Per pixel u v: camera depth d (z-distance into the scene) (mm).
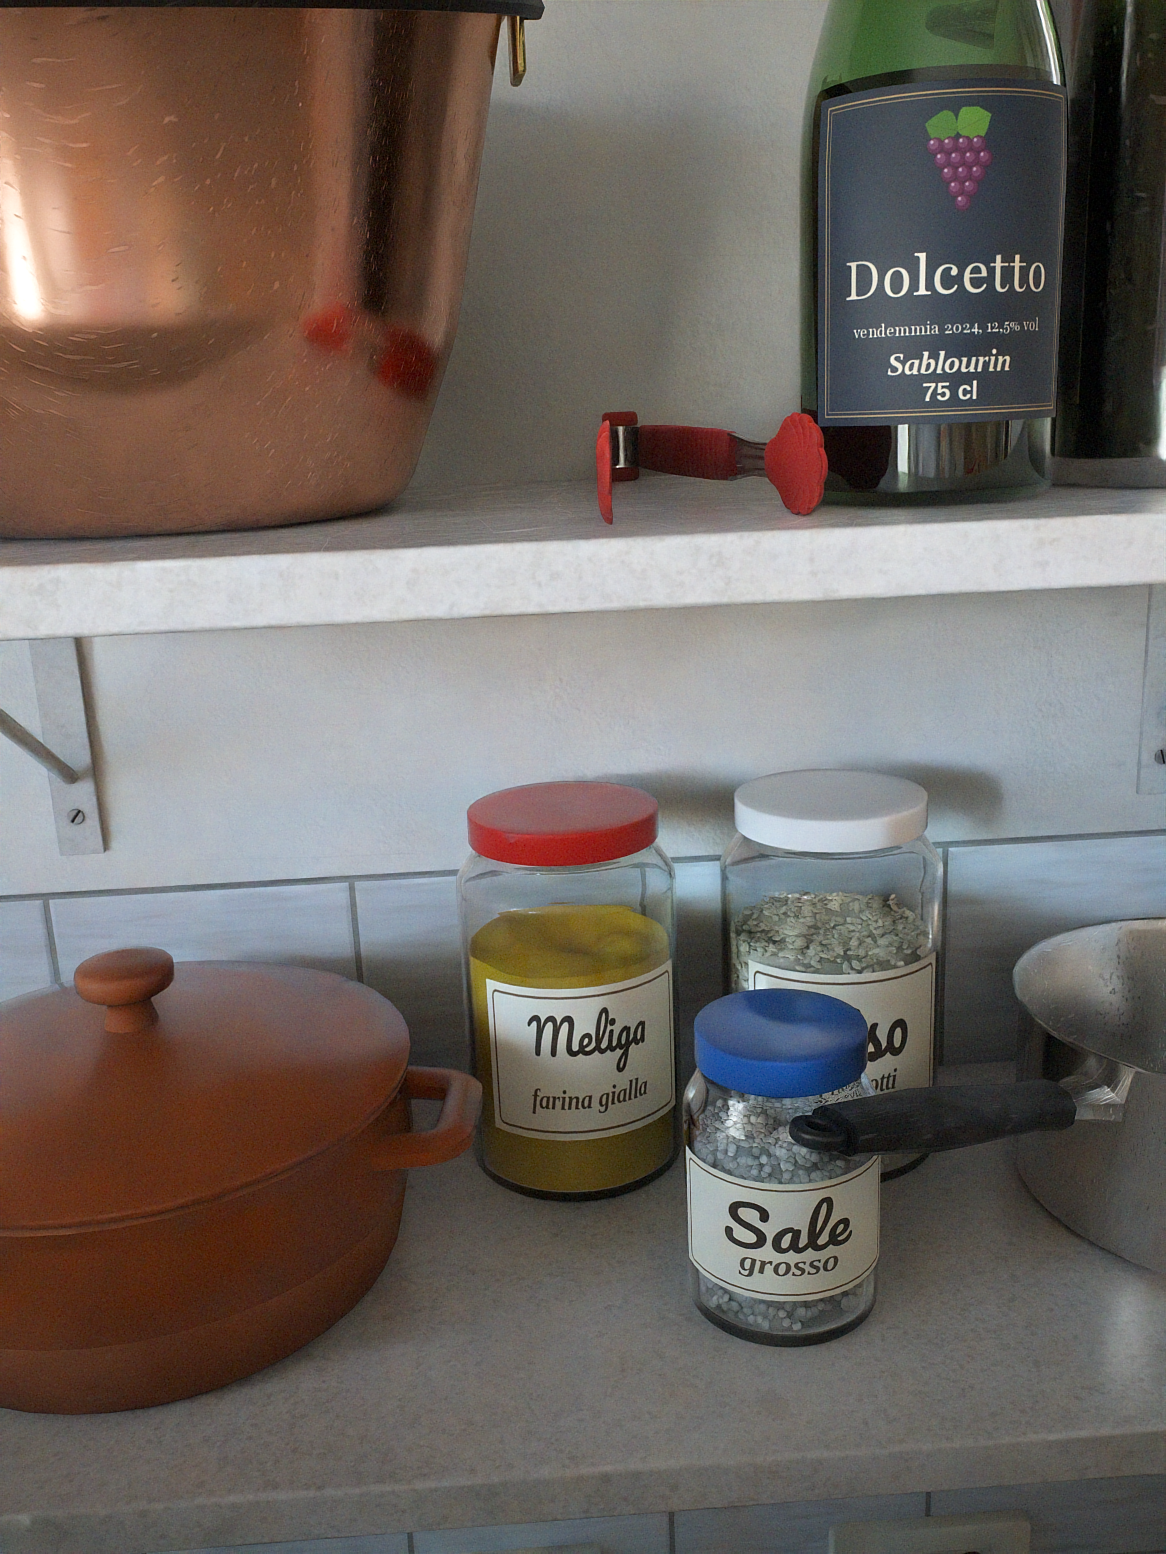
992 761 702
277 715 675
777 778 649
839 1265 512
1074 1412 482
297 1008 580
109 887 693
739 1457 469
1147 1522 819
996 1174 629
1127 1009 687
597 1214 611
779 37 611
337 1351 530
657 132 618
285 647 667
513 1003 597
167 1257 475
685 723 688
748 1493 471
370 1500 463
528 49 606
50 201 372
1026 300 411
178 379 401
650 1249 584
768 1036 513
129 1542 462
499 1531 796
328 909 694
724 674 683
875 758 698
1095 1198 563
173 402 404
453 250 458
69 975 695
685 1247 585
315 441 433
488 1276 571
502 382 642
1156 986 684
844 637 681
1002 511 403
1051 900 715
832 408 431
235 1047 542
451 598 376
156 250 382
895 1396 494
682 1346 524
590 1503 468
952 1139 493
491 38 450
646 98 614
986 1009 729
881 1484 473
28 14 353
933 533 379
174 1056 533
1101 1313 533
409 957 703
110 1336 477
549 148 617
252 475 426
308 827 691
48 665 658
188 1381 496
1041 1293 546
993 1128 506
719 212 628
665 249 631
